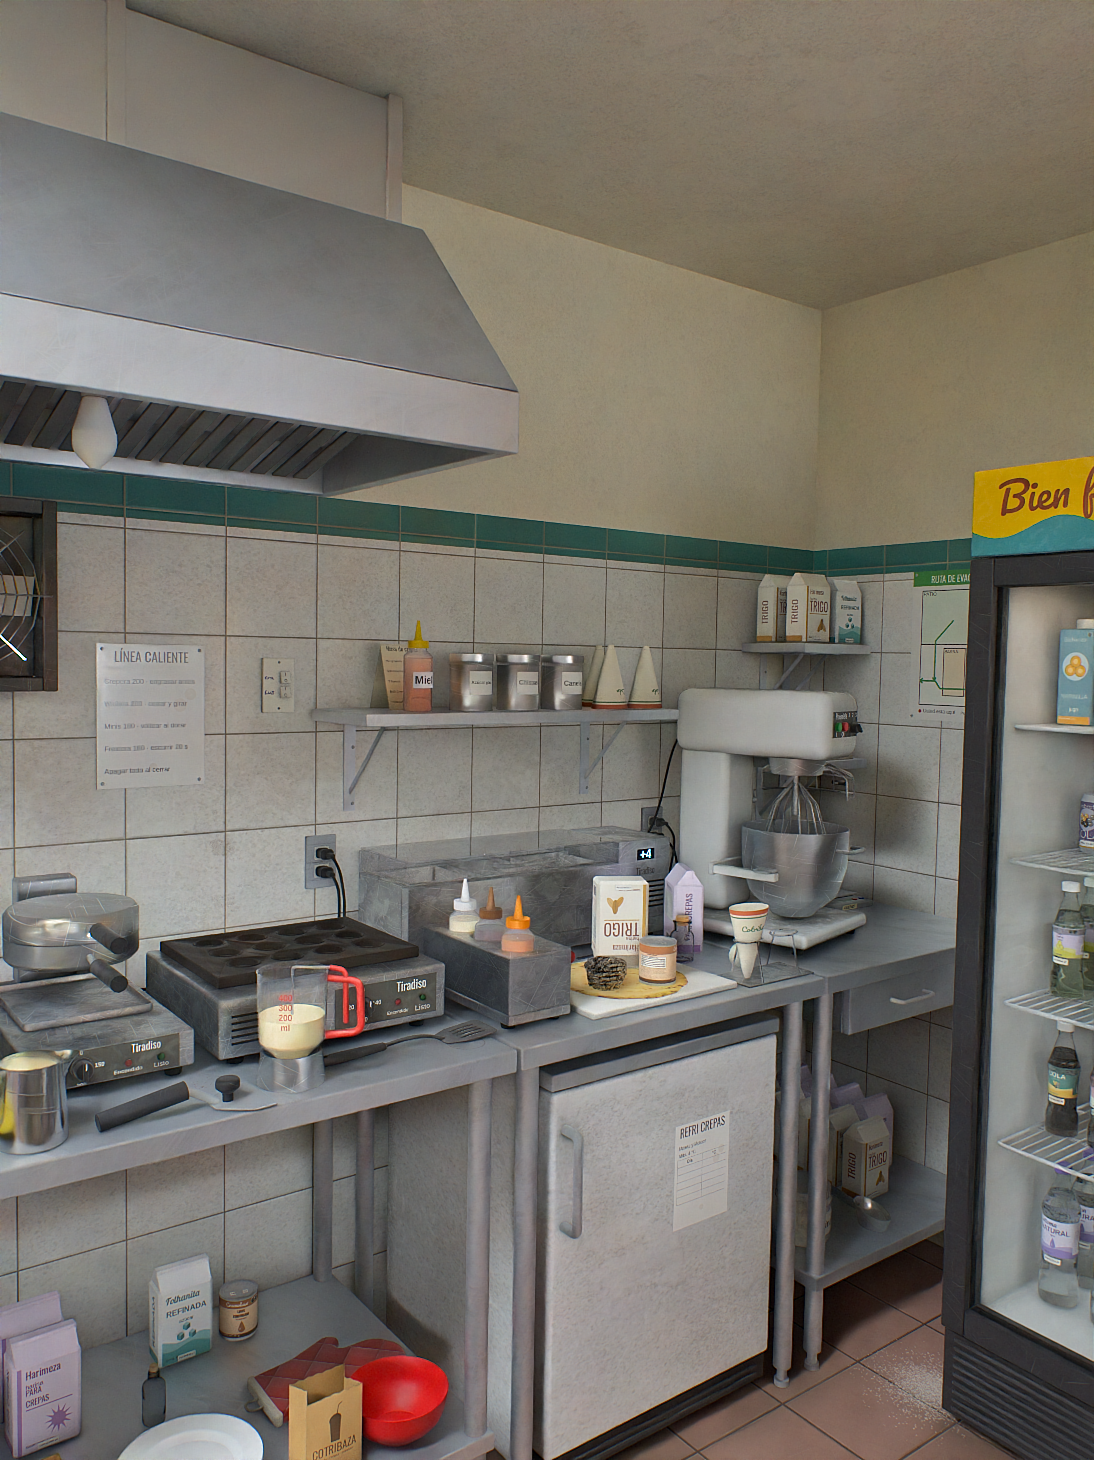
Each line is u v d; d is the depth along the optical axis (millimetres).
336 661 2451
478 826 2697
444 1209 2332
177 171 1791
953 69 1968
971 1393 2279
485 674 2436
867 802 3228
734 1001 2246
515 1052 1927
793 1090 2412
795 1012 2403
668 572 3019
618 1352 2160
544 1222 2058
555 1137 2039
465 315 1941
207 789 2295
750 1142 2352
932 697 3048
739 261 2930
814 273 3009
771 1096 2384
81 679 2137
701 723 2794
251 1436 1886
